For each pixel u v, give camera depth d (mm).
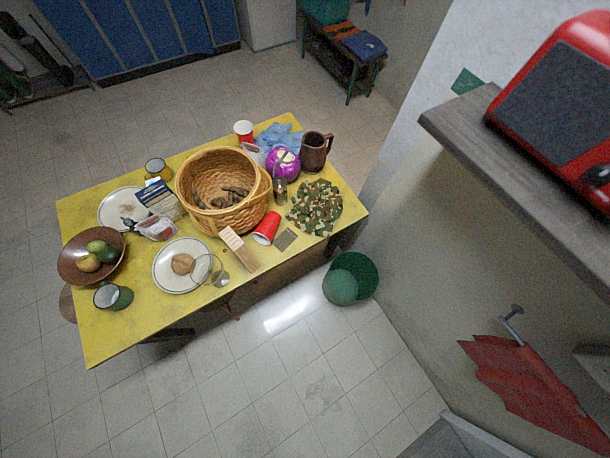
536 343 652
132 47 2199
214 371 1387
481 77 479
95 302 764
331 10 2080
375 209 1068
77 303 833
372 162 2096
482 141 391
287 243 960
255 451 1243
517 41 408
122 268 891
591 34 263
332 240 1373
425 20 1770
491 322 764
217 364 1402
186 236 955
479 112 421
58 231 1712
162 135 2133
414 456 1198
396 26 1990
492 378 732
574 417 557
